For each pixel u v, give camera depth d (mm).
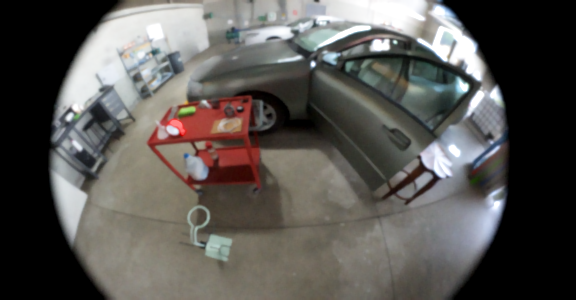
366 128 922
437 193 1332
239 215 1289
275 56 1345
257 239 1159
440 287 652
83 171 1334
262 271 992
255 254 1079
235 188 1459
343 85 1003
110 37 1379
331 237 1158
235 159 1389
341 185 1474
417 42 1019
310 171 1584
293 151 1756
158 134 787
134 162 1649
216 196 1400
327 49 1173
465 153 1752
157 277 849
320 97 1255
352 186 1463
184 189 1434
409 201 1223
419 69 1739
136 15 1745
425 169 843
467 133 2170
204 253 1056
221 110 955
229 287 893
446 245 922
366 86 877
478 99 2904
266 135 1924
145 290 735
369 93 857
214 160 1381
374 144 898
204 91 1366
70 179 1096
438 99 1317
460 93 1213
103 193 1302
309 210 1320
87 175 1453
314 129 1998
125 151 1783
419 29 4935
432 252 922
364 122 923
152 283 800
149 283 792
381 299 757
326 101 1203
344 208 1320
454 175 1472
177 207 1305
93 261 718
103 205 1197
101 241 911
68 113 959
